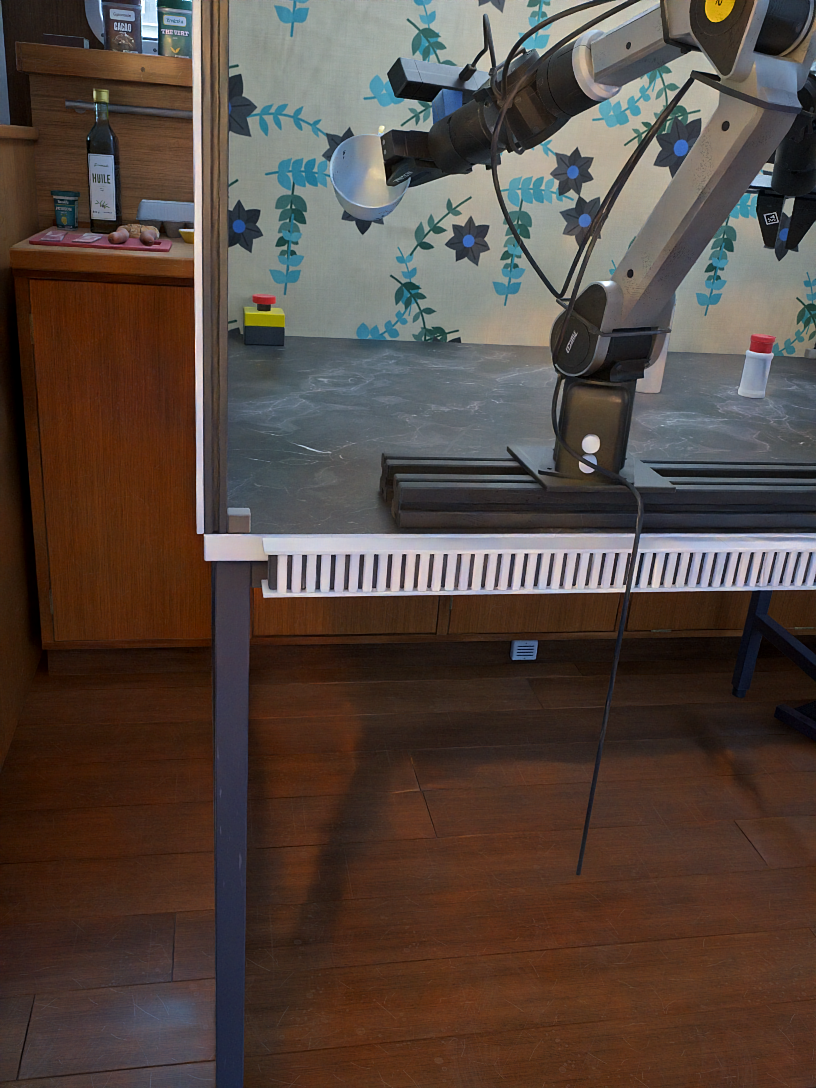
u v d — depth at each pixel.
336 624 2.108
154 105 2.085
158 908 1.477
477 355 1.707
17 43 1.937
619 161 1.743
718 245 1.839
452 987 1.377
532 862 1.639
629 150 1.739
